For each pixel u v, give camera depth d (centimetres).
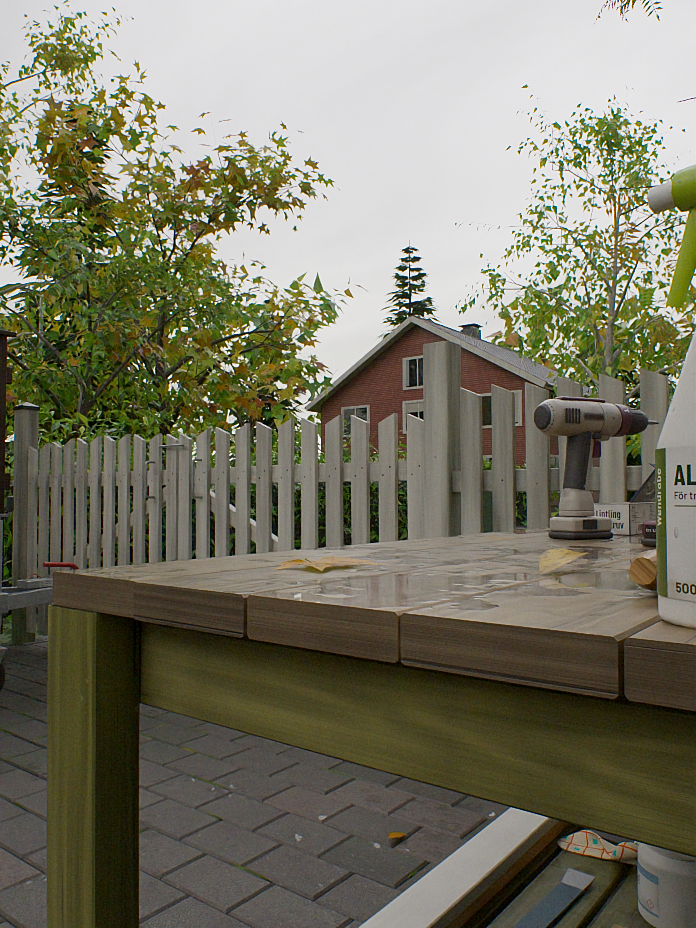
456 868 102.8
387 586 51.2
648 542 89.1
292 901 145.4
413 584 52.3
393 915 91.2
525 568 63.5
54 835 60.0
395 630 40.0
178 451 326.4
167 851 166.1
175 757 226.7
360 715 46.7
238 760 223.8
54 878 59.9
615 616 38.1
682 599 34.7
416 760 44.0
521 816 119.5
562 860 113.5
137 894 59.7
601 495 205.4
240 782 206.7
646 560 44.4
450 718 42.7
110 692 58.3
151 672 59.9
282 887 151.7
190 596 50.3
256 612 46.5
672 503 35.3
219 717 54.7
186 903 144.5
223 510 305.2
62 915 59.0
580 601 43.6
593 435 106.3
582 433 105.8
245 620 47.2
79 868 57.7
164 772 214.1
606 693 32.8
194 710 56.5
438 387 239.4
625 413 108.4
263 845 169.1
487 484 229.9
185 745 237.3
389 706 45.3
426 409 242.0
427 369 242.2
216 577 57.1
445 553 80.2
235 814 185.8
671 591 35.3
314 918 139.4
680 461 34.9
